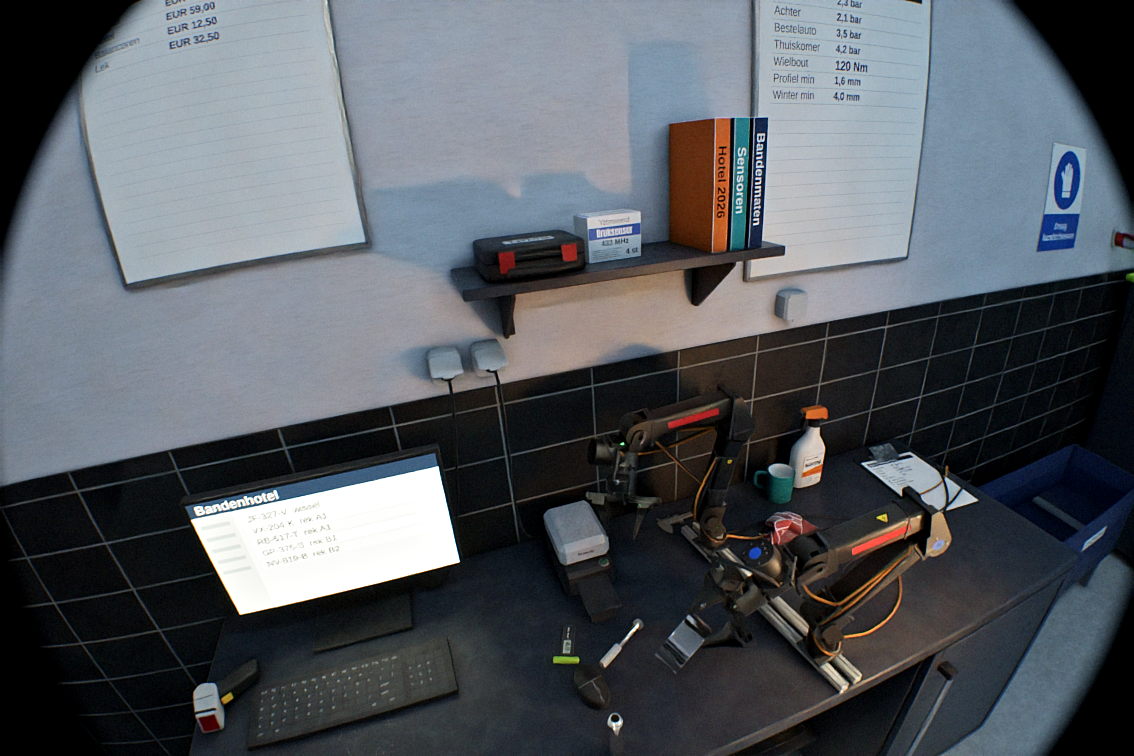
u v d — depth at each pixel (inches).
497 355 44.77
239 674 41.17
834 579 48.83
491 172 41.54
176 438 41.73
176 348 39.04
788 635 42.90
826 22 44.00
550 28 38.38
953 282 63.31
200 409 41.51
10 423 36.03
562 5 37.91
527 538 57.52
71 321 35.40
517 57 38.58
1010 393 77.40
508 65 38.63
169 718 52.47
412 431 48.12
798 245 52.86
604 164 44.07
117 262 34.72
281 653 45.07
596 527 50.42
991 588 45.06
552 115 41.17
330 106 35.56
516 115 40.34
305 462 46.04
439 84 37.72
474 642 45.65
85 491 40.33
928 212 57.39
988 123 55.11
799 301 54.13
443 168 40.30
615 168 44.50
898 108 49.96
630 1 39.20
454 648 45.16
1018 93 54.81
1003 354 72.63
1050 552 47.74
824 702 37.73
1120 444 82.82
